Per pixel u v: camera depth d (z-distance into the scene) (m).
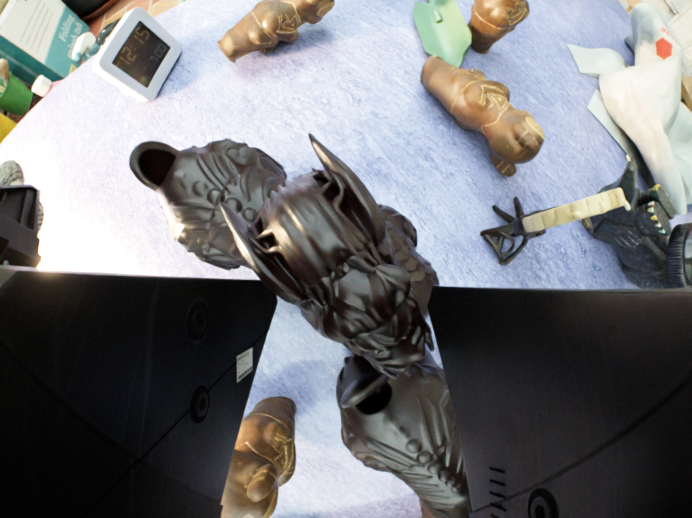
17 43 0.276
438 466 0.130
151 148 0.138
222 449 0.053
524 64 0.225
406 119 0.226
